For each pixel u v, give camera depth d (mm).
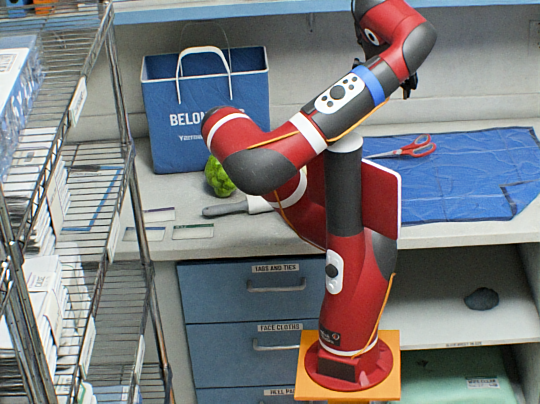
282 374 2770
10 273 1280
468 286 2958
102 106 2999
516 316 2824
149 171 2860
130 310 2674
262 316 2655
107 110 3006
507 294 2912
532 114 2974
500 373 3036
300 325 2670
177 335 2720
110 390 2460
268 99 2725
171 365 2782
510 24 2835
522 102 2952
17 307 1315
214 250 2525
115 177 2839
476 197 2630
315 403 2831
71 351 1982
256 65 2845
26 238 1367
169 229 2602
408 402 2977
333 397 2254
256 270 2571
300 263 2558
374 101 1906
